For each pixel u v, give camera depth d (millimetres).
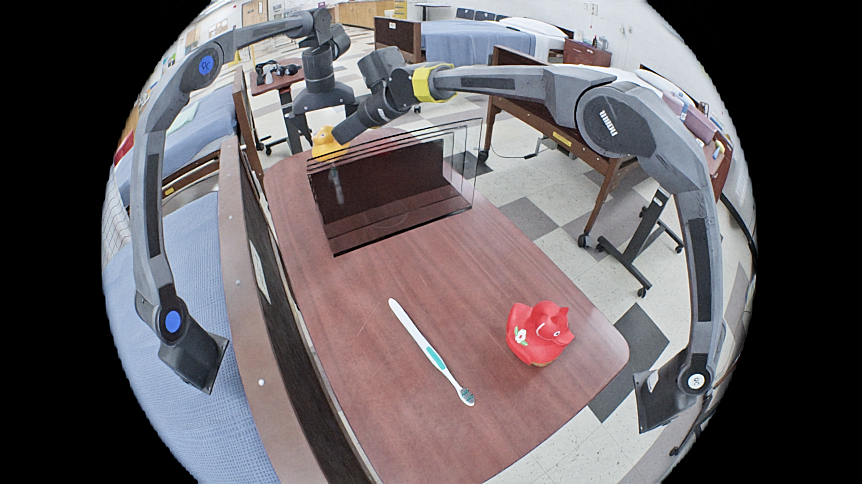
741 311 1200
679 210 198
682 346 1152
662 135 172
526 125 2573
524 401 341
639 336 1224
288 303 728
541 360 345
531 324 355
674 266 1509
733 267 1487
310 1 7926
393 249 502
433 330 408
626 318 1295
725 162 1612
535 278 466
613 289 1412
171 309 257
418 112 2640
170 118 209
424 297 443
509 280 464
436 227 536
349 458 449
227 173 582
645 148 186
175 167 1191
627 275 1470
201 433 325
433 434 316
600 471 824
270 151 2211
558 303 435
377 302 436
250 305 369
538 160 2175
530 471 876
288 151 2254
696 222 185
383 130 775
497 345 393
